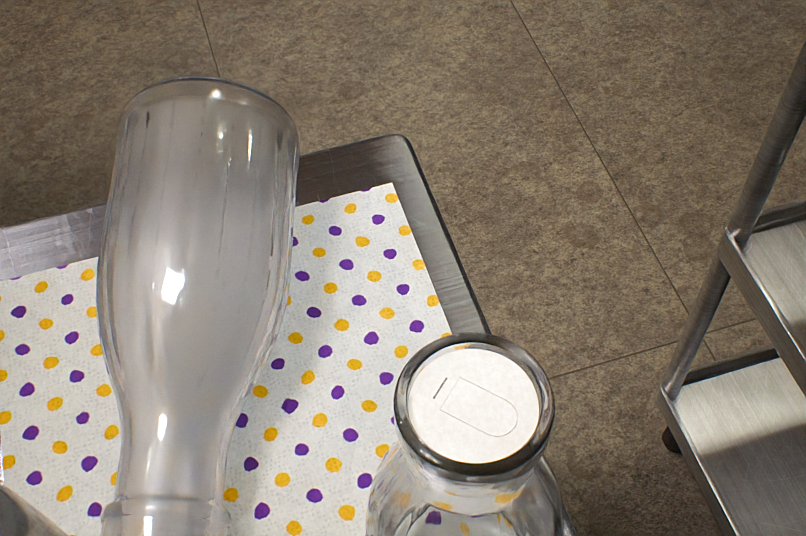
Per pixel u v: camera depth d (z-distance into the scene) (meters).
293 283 0.558
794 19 1.924
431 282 0.556
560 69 1.859
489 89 1.833
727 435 1.259
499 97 1.820
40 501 0.486
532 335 1.524
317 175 0.604
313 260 0.566
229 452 0.499
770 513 1.199
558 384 1.474
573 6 1.960
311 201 0.593
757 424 1.267
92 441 0.504
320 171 0.606
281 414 0.510
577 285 1.576
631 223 1.646
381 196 0.593
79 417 0.512
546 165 1.723
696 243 1.619
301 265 0.565
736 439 1.256
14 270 0.568
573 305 1.555
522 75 1.852
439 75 1.857
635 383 1.473
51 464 0.497
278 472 0.492
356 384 0.519
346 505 0.481
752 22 1.922
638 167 1.716
